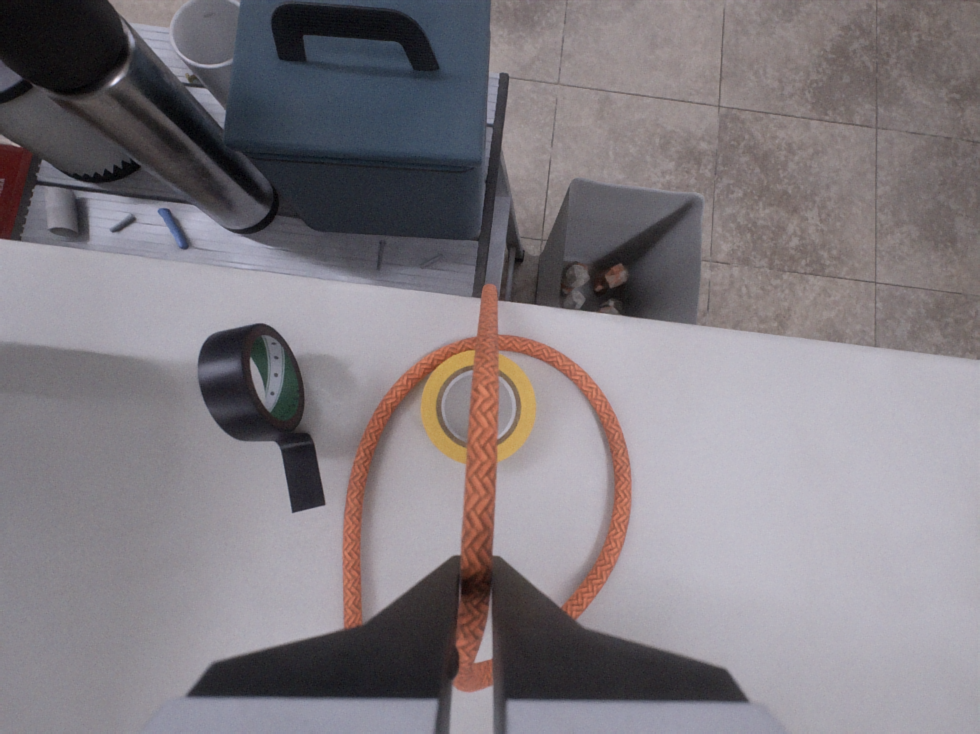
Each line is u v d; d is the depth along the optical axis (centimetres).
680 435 21.3
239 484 20.2
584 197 70.6
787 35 106.8
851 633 20.5
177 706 5.1
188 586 19.5
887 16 108.6
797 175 102.4
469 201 36.7
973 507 21.4
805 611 20.5
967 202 103.3
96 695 18.9
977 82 107.4
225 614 19.5
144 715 18.8
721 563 20.6
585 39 104.4
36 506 19.7
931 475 21.5
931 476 21.5
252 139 29.8
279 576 19.7
